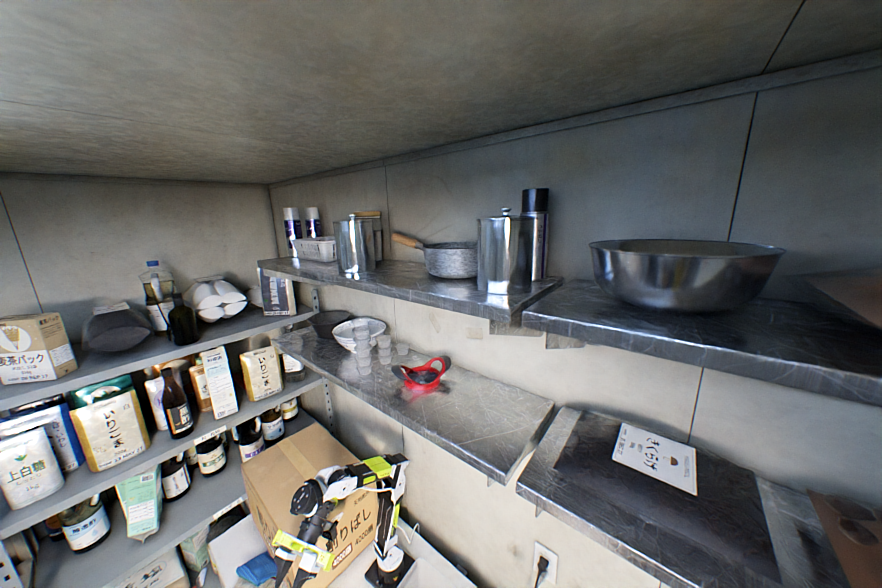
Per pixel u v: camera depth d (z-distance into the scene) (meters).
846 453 0.492
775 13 0.317
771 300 0.499
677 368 0.618
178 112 0.539
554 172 0.697
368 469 0.933
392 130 0.701
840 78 0.426
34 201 1.092
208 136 0.697
